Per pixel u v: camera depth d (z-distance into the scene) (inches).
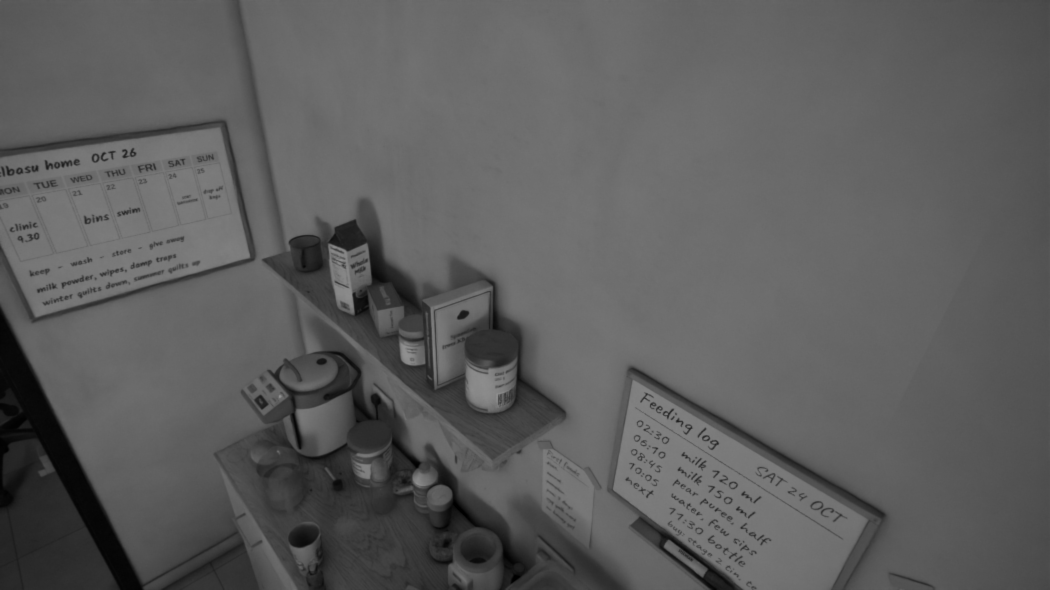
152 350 75.10
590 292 38.55
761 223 28.04
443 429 57.00
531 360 46.23
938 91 21.26
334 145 59.70
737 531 35.31
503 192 41.86
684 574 40.96
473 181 44.09
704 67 27.57
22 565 93.47
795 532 32.11
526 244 41.87
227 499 92.94
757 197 27.75
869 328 25.89
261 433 75.24
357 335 53.10
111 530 80.77
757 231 28.33
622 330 37.50
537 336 44.57
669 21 28.11
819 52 23.73
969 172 21.37
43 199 60.50
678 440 36.47
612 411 40.91
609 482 43.02
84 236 64.37
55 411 70.00
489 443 41.70
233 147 71.91
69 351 68.41
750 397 31.85
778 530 32.95
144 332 73.49
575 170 35.93
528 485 53.18
